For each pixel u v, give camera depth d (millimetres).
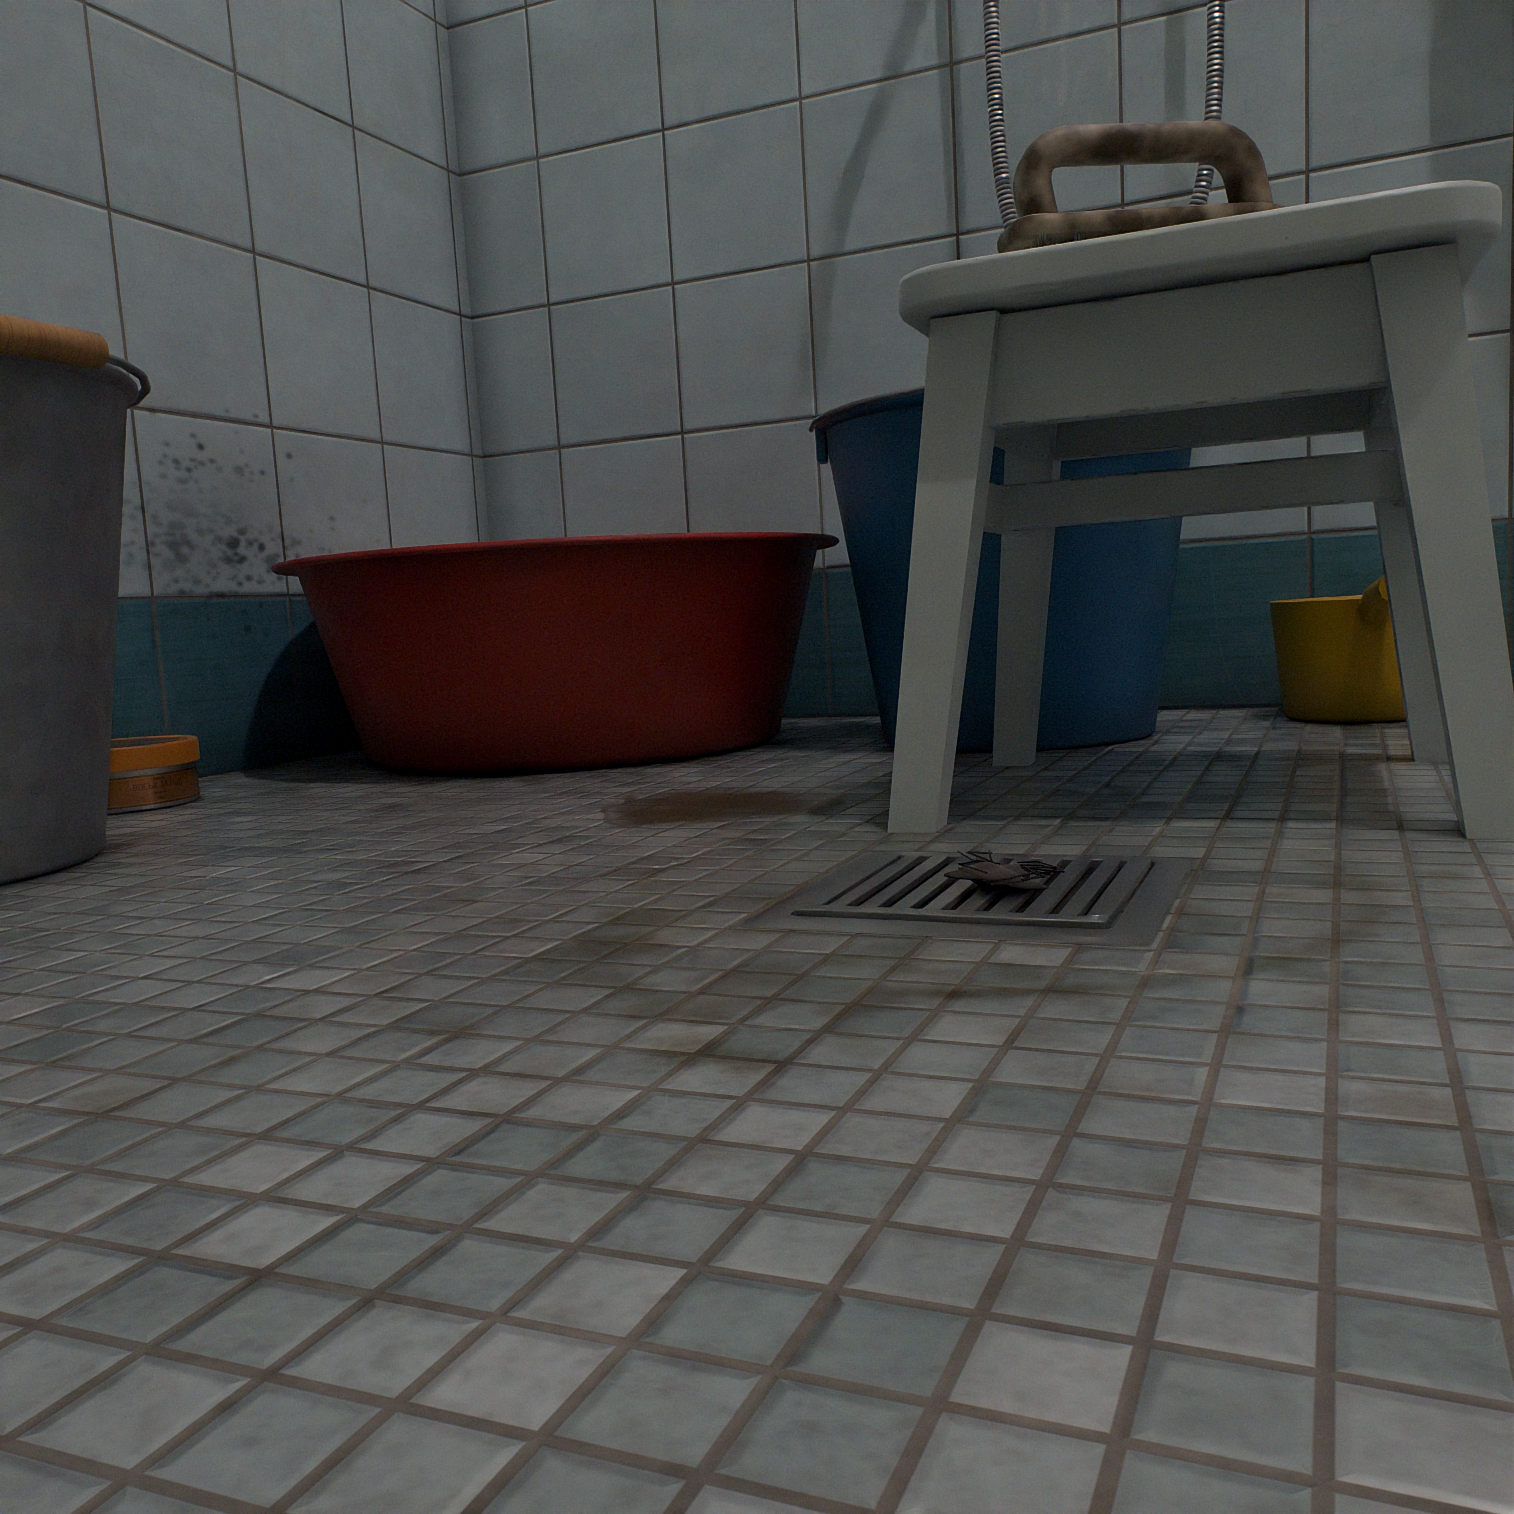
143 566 1067
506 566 940
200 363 1122
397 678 1001
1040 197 690
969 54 1223
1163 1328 204
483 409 1478
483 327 1465
